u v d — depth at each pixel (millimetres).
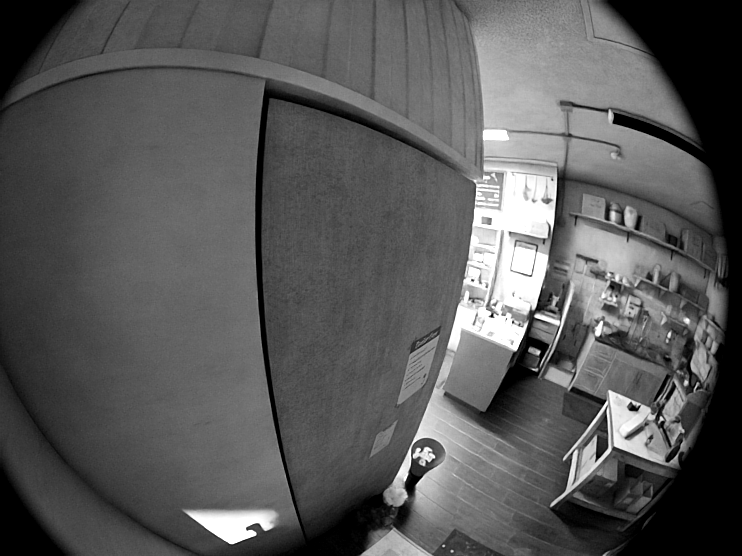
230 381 320
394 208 482
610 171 1186
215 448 324
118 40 71
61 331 138
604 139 795
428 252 624
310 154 326
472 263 2981
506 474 1254
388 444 918
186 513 294
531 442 1501
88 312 166
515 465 1313
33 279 101
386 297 549
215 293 276
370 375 606
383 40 299
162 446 254
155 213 202
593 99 508
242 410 347
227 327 299
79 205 134
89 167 130
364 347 549
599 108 536
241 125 232
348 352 515
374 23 273
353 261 447
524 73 691
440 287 737
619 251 1659
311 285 399
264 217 312
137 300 210
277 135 283
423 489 1302
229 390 322
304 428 495
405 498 937
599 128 723
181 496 284
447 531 902
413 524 1014
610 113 472
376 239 472
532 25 309
